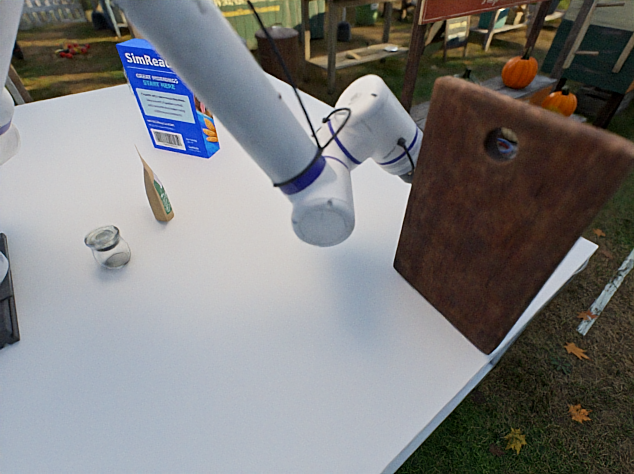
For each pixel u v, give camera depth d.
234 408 0.525
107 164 1.040
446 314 0.634
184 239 0.800
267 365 0.576
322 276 0.721
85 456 0.476
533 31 2.164
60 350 0.592
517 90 2.085
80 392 0.540
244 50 0.392
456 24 4.357
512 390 1.347
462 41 4.551
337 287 0.700
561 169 0.367
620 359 1.450
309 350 0.597
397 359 0.586
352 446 0.488
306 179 0.475
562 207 0.382
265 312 0.654
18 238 0.797
